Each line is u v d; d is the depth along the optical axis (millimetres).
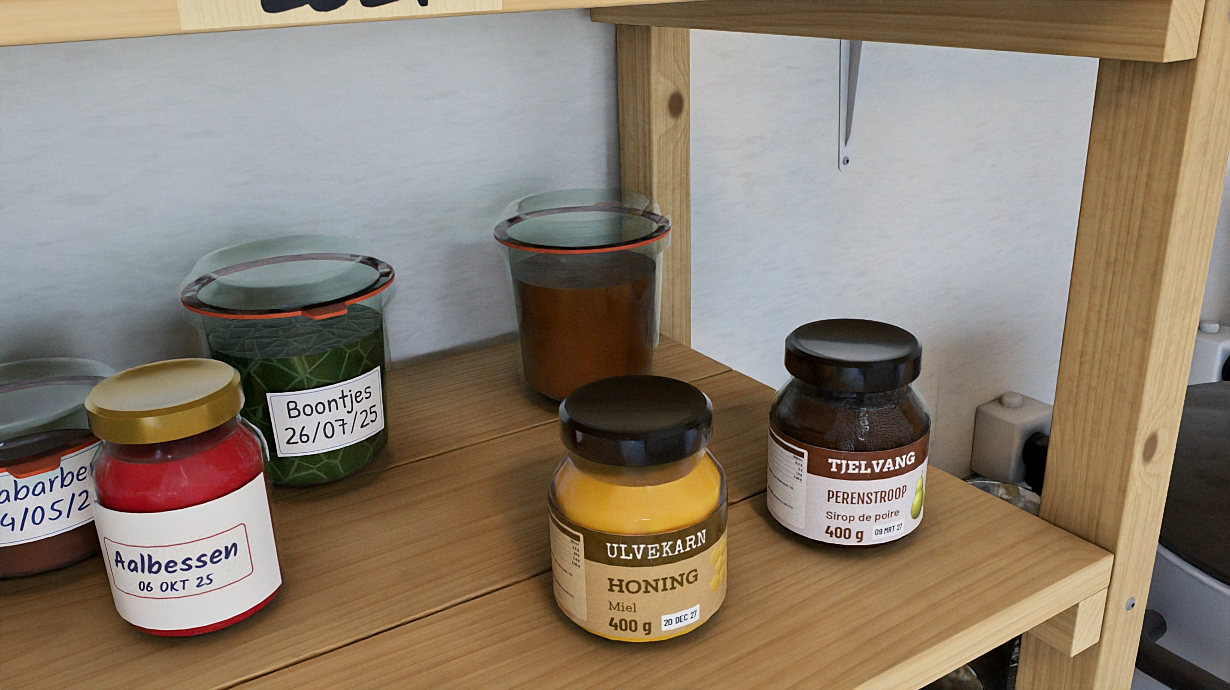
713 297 876
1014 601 438
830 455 455
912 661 406
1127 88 419
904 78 922
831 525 467
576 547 406
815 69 863
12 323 595
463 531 507
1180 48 385
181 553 410
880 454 452
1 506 440
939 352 1062
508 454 583
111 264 614
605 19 696
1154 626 598
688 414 402
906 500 468
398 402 657
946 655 418
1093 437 468
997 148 1018
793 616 434
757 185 866
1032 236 1090
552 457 578
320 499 541
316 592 461
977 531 492
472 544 495
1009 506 512
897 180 955
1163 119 409
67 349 615
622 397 420
